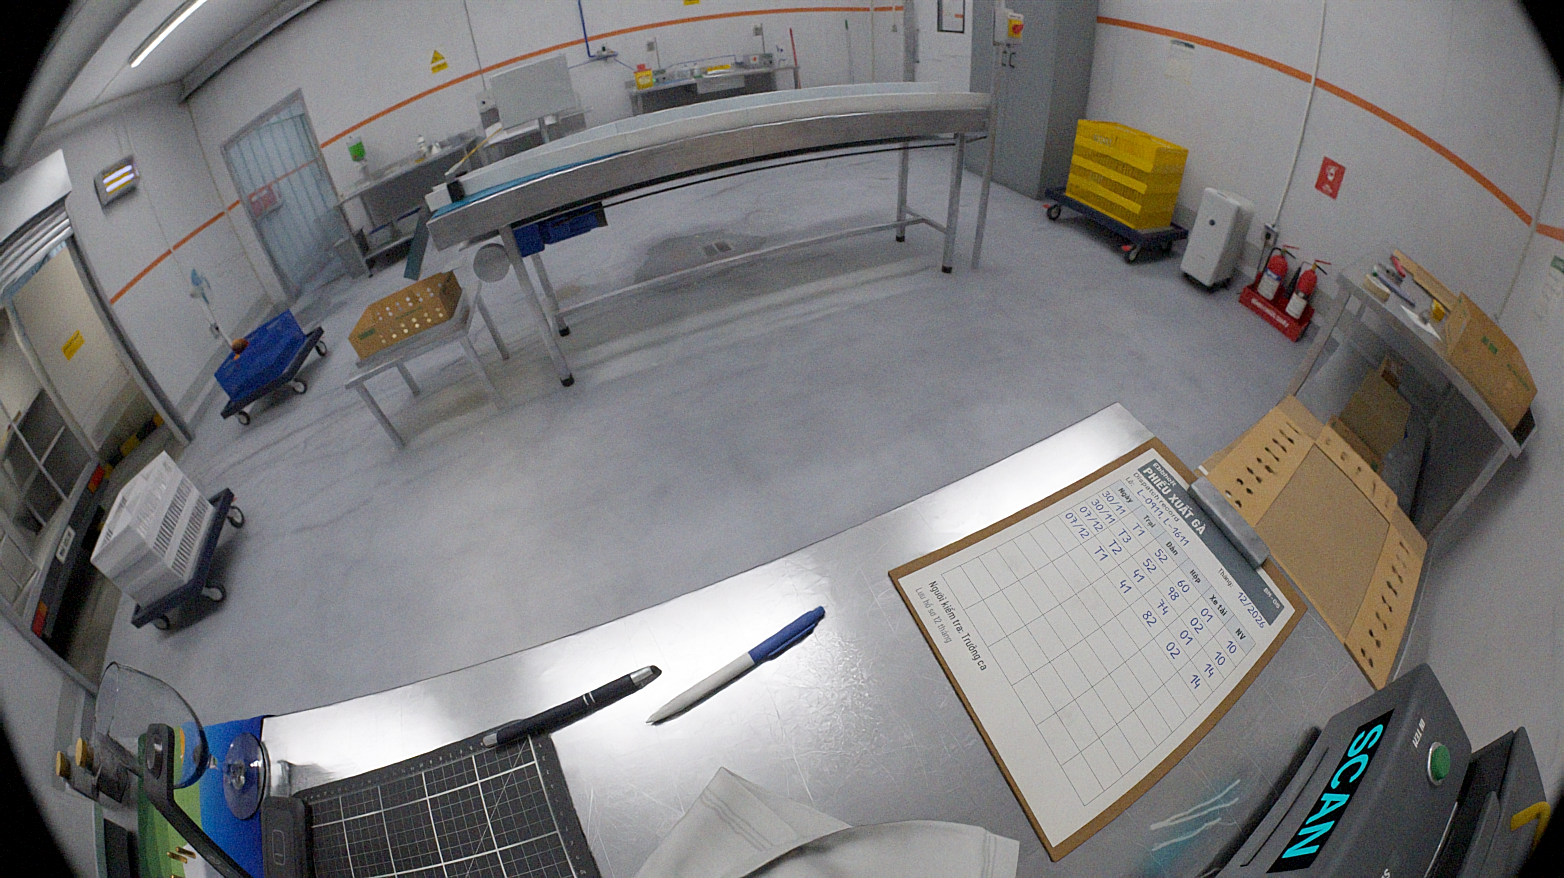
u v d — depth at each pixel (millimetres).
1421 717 90
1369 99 939
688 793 243
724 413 1752
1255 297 2084
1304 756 181
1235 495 690
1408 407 997
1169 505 352
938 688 281
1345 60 949
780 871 188
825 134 1682
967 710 267
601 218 1761
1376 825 69
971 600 319
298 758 217
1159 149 2024
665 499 1494
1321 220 1585
